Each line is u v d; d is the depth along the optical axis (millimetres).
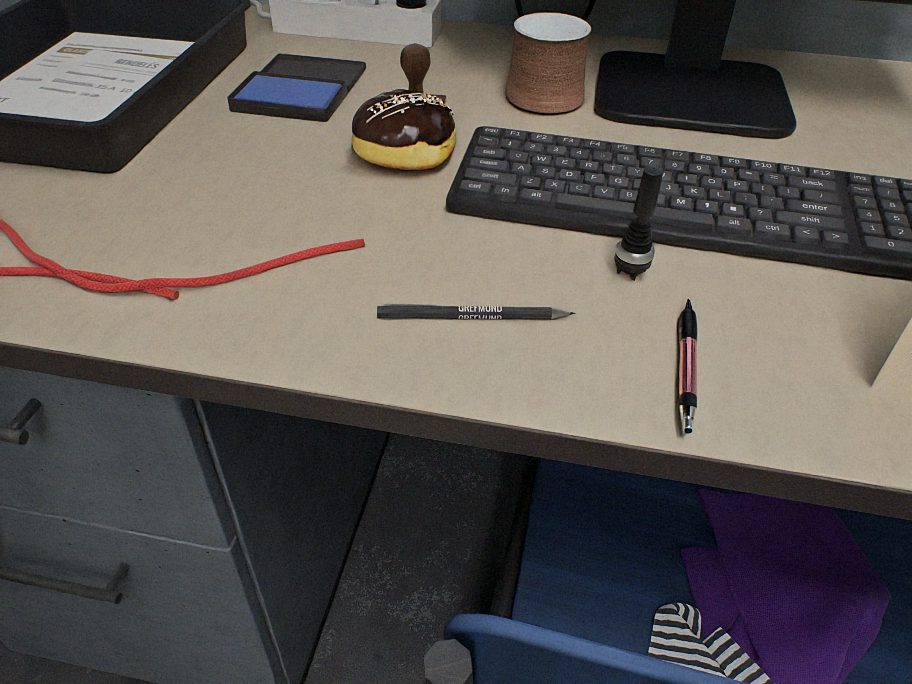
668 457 447
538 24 786
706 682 310
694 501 778
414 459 1374
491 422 460
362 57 888
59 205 634
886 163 718
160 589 791
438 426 470
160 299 543
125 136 672
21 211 626
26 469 674
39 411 605
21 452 655
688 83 821
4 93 785
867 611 658
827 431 460
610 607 688
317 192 658
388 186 668
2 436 564
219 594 770
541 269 579
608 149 688
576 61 750
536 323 531
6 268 556
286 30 937
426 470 1356
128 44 892
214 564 726
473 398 475
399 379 487
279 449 788
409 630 1130
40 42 875
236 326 522
